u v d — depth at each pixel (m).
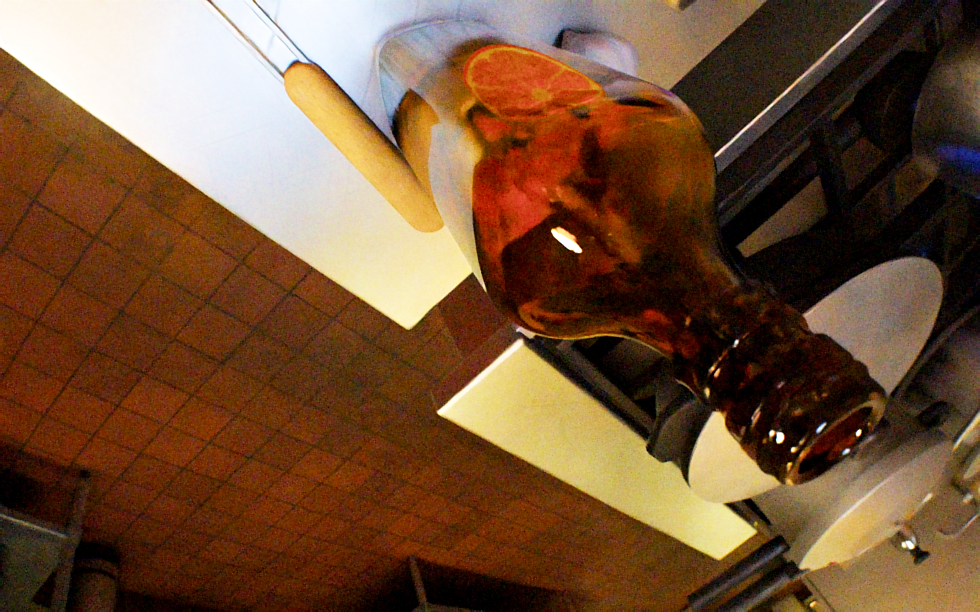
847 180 0.841
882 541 1.944
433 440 1.916
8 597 1.319
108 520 1.603
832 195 0.456
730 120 0.410
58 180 1.000
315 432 1.686
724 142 0.402
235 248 1.235
